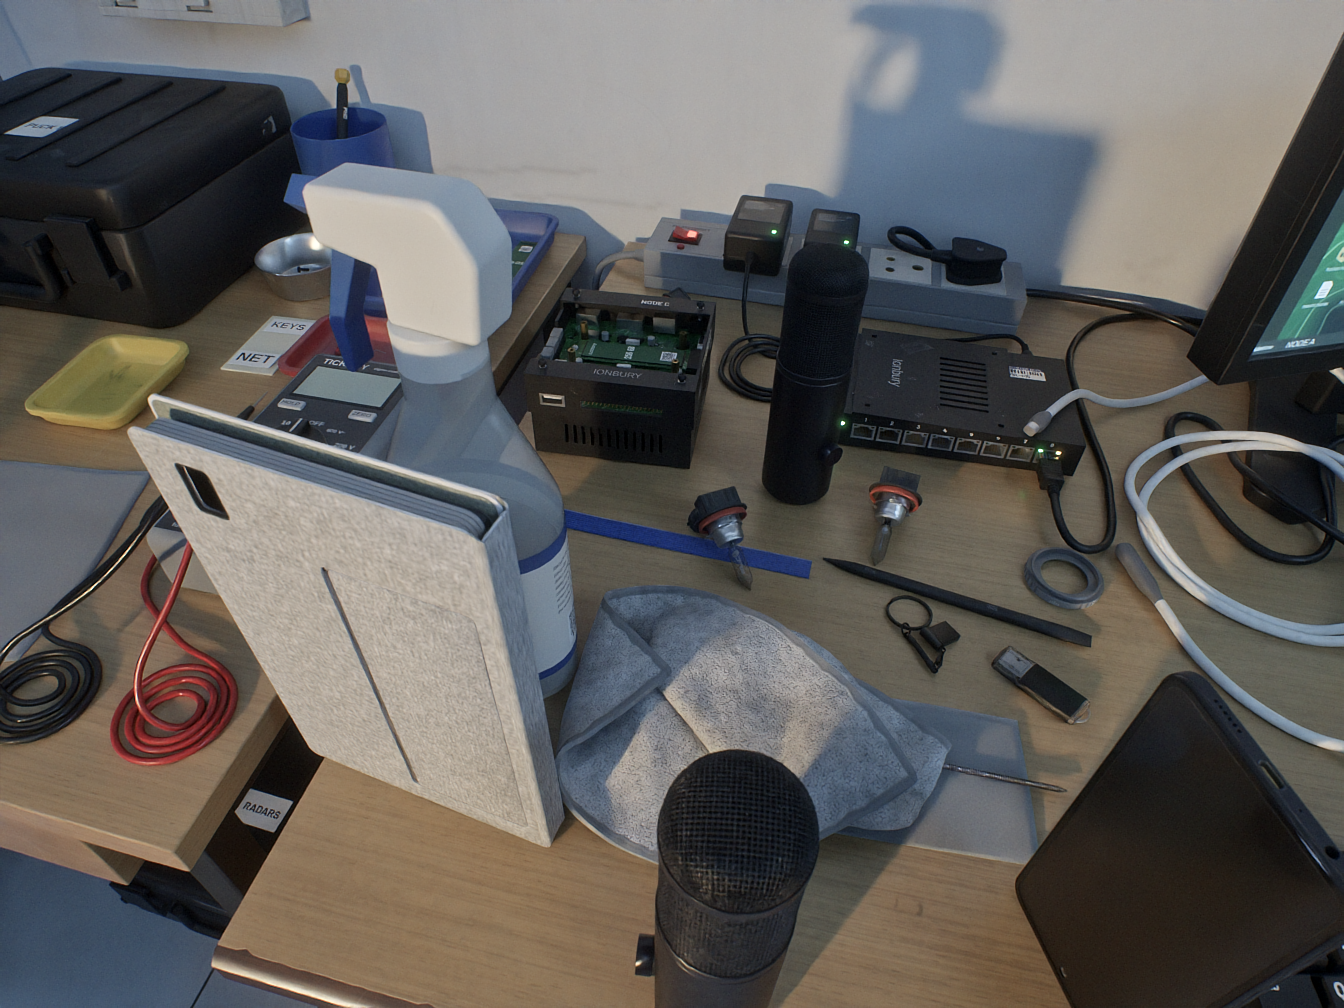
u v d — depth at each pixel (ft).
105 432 1.831
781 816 0.680
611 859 1.178
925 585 1.539
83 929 3.342
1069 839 1.009
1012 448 1.771
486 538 0.739
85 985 3.190
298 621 0.980
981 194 2.266
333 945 1.083
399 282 0.910
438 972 1.064
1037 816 1.237
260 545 0.886
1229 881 0.762
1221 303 1.455
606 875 1.161
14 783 1.229
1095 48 1.973
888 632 1.483
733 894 0.652
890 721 1.326
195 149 2.074
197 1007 3.154
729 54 2.170
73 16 2.486
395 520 0.756
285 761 3.358
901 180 2.290
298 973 1.060
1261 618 1.502
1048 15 1.950
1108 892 0.946
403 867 1.161
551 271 2.394
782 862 0.662
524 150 2.473
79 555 1.562
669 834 0.681
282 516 0.827
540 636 1.248
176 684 1.362
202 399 1.925
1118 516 1.713
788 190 2.380
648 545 1.623
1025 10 1.954
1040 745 1.324
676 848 0.676
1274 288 1.354
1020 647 1.465
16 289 2.089
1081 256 2.317
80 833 1.211
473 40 2.288
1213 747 0.763
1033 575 1.563
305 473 0.783
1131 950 0.916
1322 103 1.217
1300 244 1.301
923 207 2.326
